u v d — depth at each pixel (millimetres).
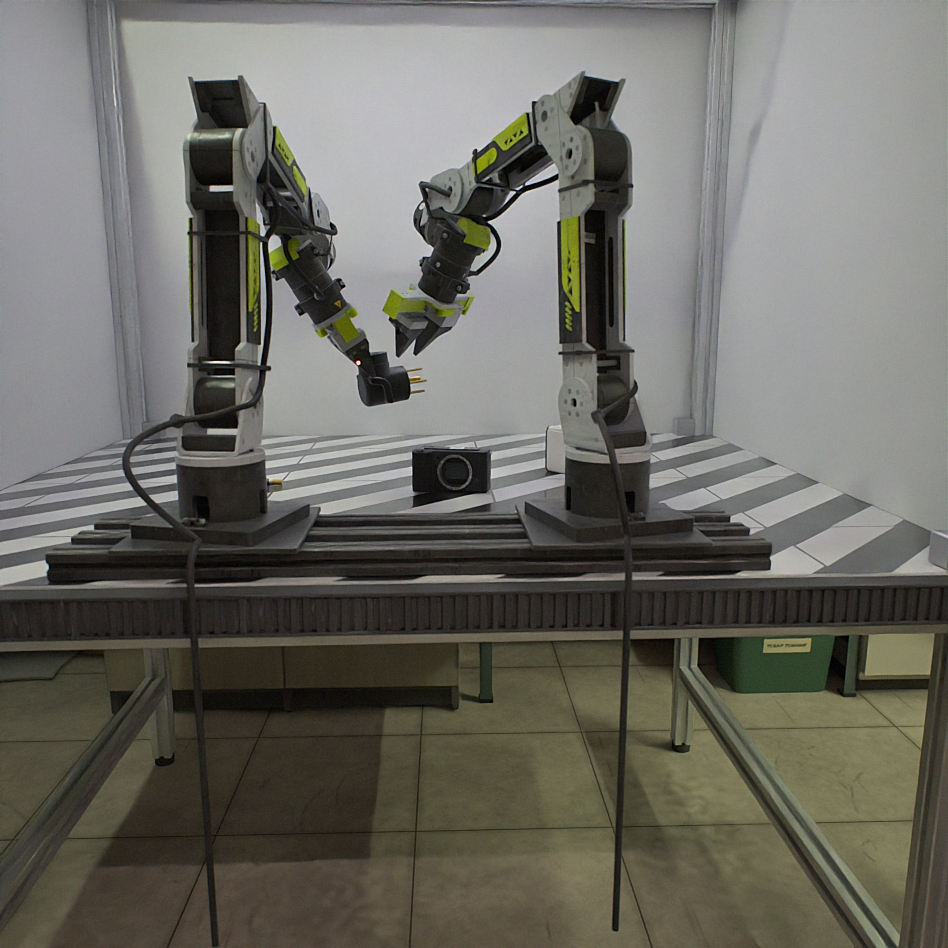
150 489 1309
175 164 1752
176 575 866
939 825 968
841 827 1729
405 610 842
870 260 1201
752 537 914
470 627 849
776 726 2151
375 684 2179
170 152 1747
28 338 1396
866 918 1153
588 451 925
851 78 1249
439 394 1875
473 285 1832
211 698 2217
